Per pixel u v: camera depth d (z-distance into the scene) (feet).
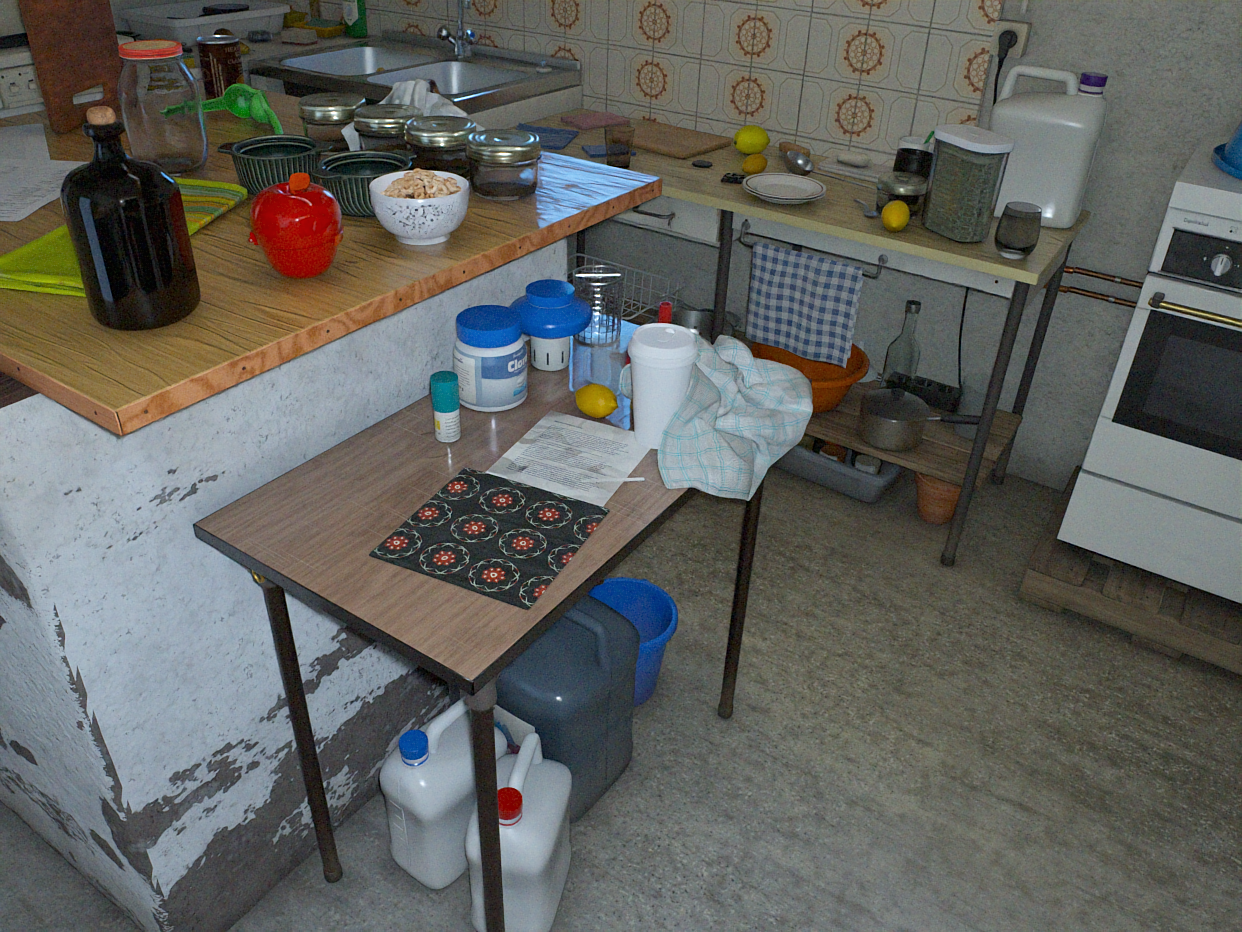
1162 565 6.641
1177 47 6.625
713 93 8.684
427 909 4.950
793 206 7.060
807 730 6.076
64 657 3.531
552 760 4.943
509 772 4.777
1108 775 5.847
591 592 6.211
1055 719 6.223
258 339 3.230
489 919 4.163
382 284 3.662
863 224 6.783
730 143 8.432
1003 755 5.956
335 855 4.968
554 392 4.741
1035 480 8.607
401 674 5.364
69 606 3.455
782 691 6.351
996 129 6.799
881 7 7.571
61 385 2.934
